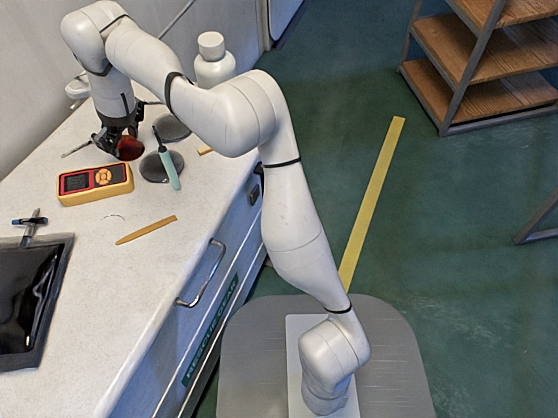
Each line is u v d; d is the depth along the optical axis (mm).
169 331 828
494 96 1837
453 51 1721
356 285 1416
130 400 761
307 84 2053
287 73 2109
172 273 791
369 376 963
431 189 1643
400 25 2292
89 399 672
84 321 745
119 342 720
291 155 565
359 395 941
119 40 612
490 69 1643
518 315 1345
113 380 687
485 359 1271
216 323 1101
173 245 828
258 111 508
